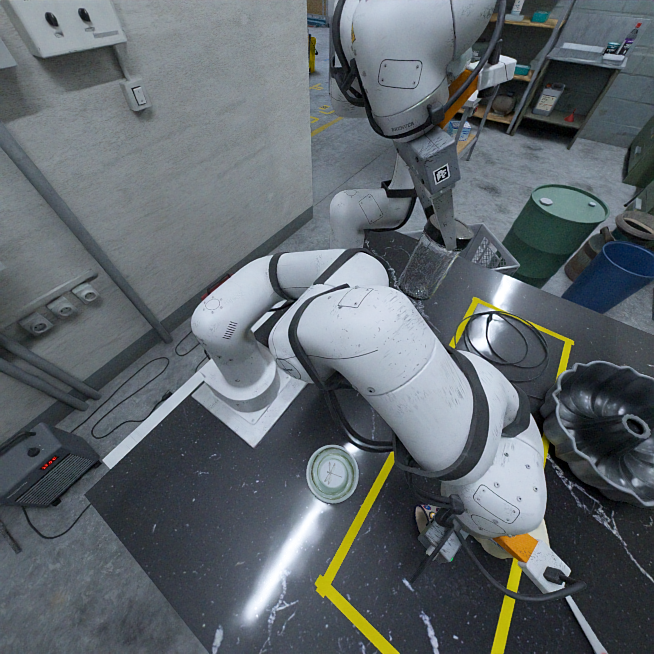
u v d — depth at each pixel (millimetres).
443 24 238
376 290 207
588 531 491
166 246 1433
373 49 251
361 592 443
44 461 1067
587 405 614
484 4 233
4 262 968
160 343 1677
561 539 484
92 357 1388
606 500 518
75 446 1179
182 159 1295
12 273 998
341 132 3467
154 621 1003
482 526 280
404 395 206
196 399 613
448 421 216
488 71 285
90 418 1417
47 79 856
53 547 1121
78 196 1049
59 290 1124
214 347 417
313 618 426
